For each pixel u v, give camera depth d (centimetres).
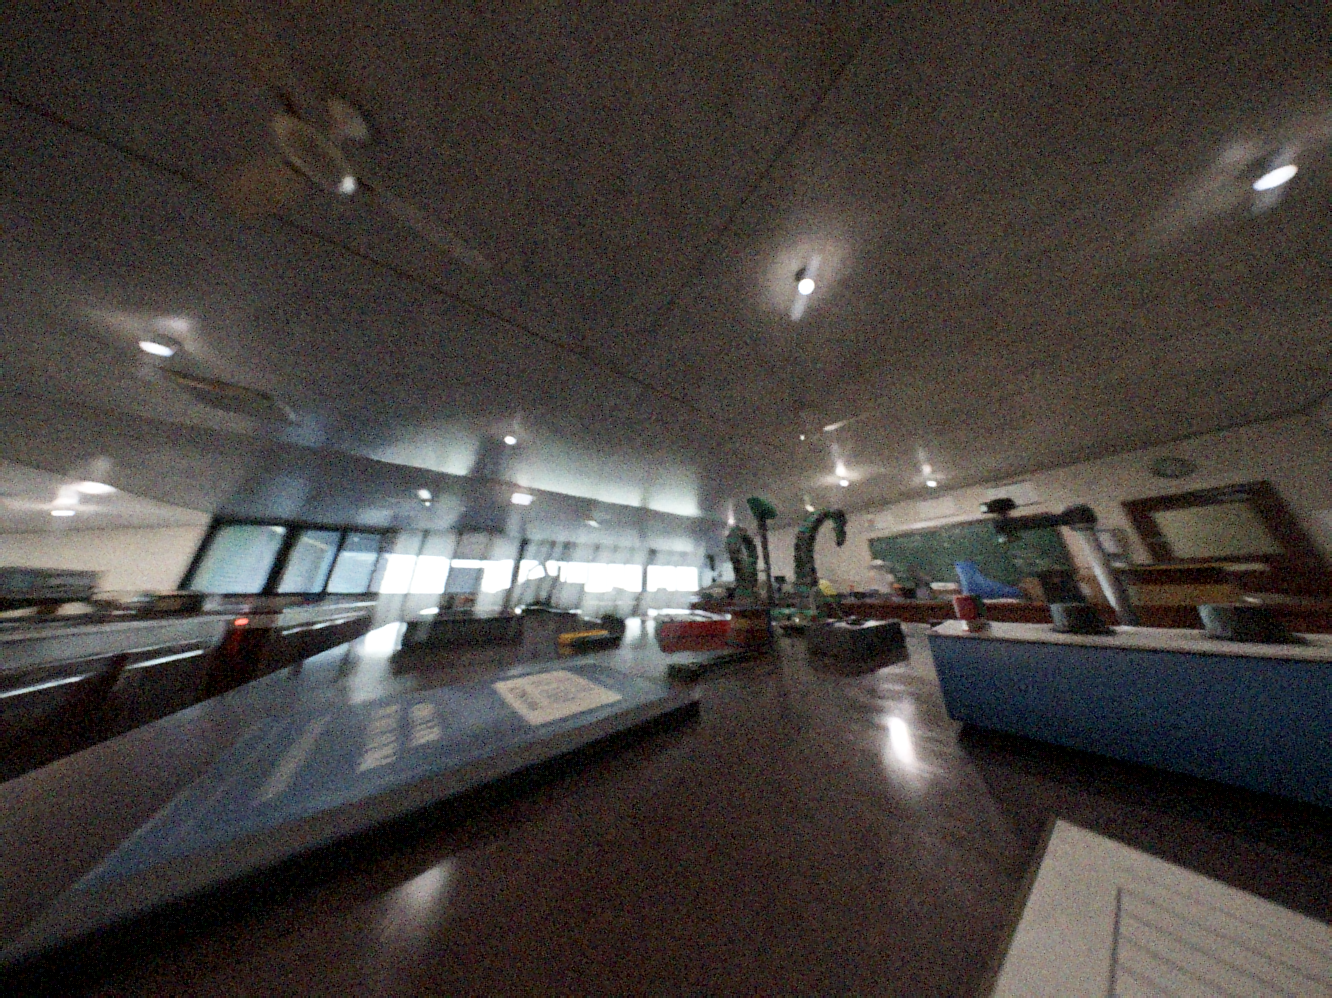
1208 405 318.7
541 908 9.0
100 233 145.6
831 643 44.0
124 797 13.9
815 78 108.1
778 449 410.5
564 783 15.3
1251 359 249.7
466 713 21.6
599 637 58.1
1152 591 26.8
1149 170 131.8
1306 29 94.4
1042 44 99.8
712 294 192.8
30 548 591.0
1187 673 13.5
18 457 316.3
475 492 522.7
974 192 141.2
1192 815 11.4
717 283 185.7
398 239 156.2
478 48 100.1
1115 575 27.2
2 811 12.8
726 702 26.4
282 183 110.0
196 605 205.4
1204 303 197.7
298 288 178.8
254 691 30.4
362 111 112.6
